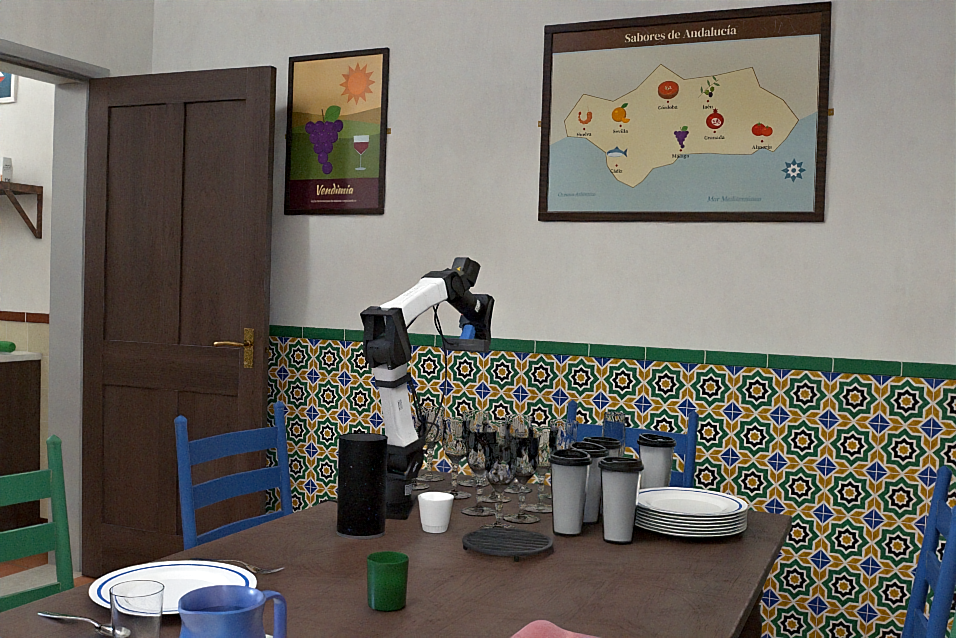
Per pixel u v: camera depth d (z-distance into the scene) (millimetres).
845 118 2821
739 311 2972
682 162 3030
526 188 3275
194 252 3547
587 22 3147
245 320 3459
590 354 3170
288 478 2453
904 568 2766
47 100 4098
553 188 3223
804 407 2883
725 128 2968
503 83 3304
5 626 1298
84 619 1303
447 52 3396
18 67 3469
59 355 3855
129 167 3645
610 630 1382
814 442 2872
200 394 3554
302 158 3669
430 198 3439
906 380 2755
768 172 2915
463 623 1393
